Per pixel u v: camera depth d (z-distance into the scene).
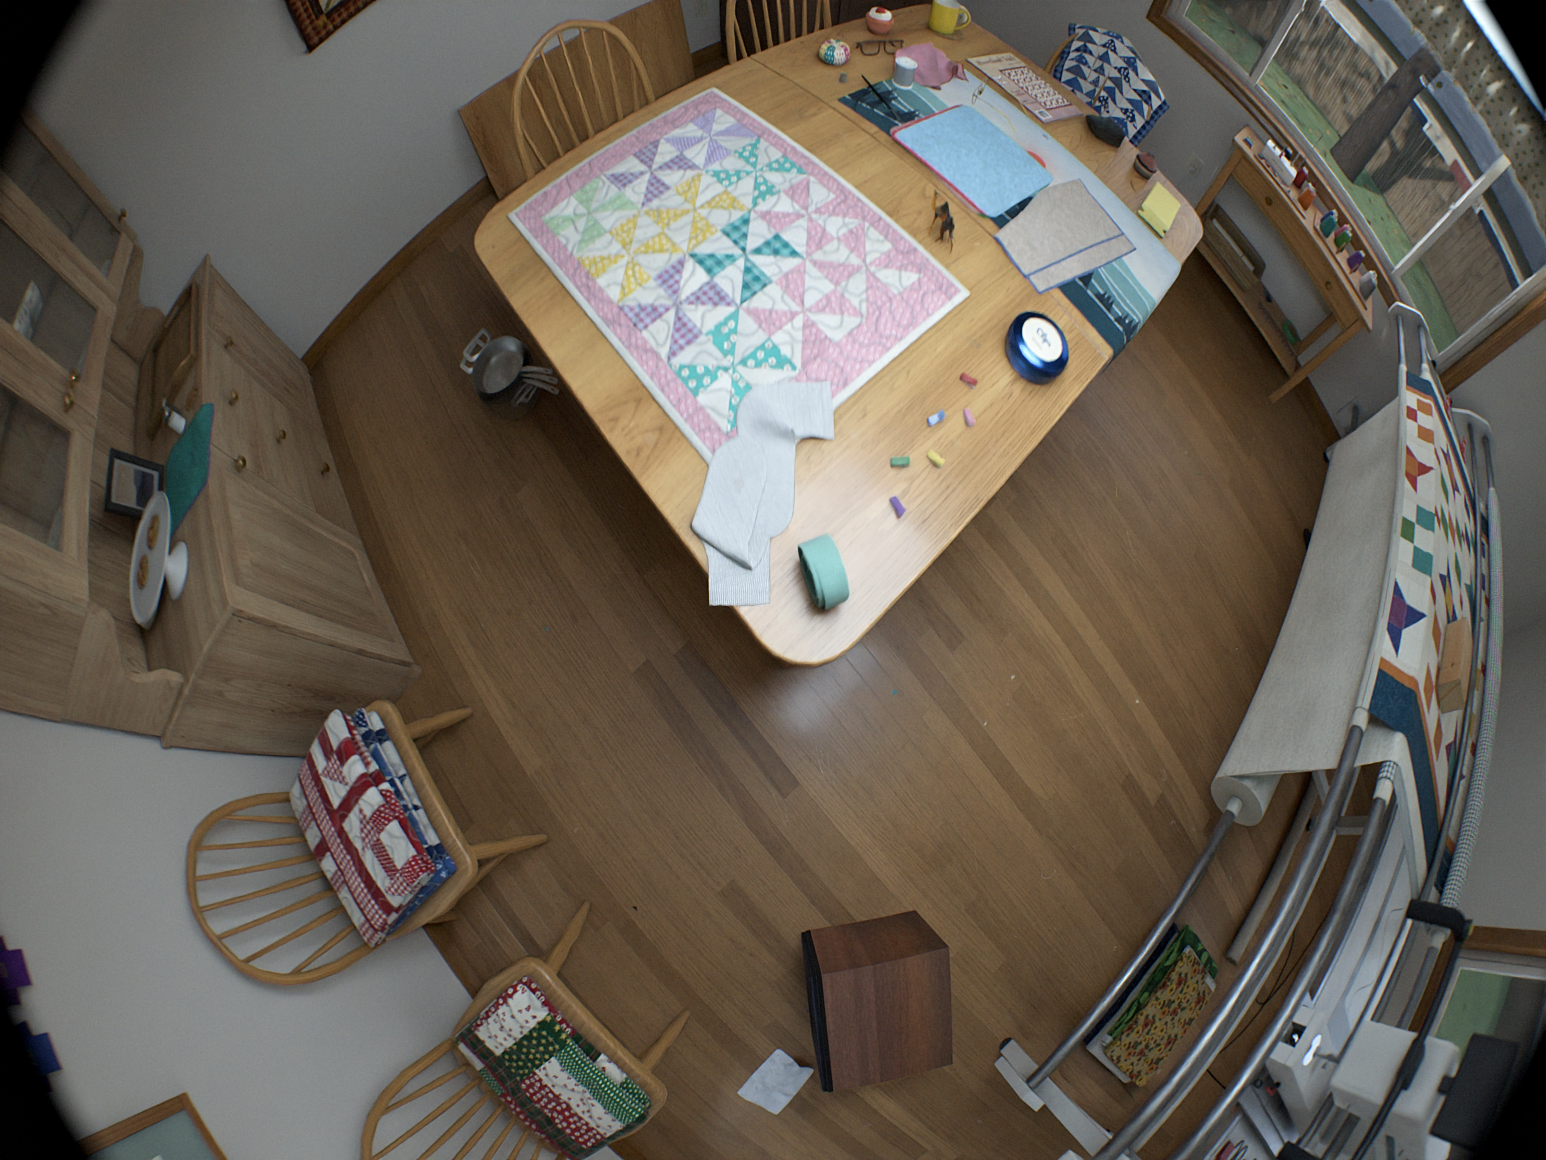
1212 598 1.588
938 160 0.948
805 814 1.425
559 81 1.610
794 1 1.596
